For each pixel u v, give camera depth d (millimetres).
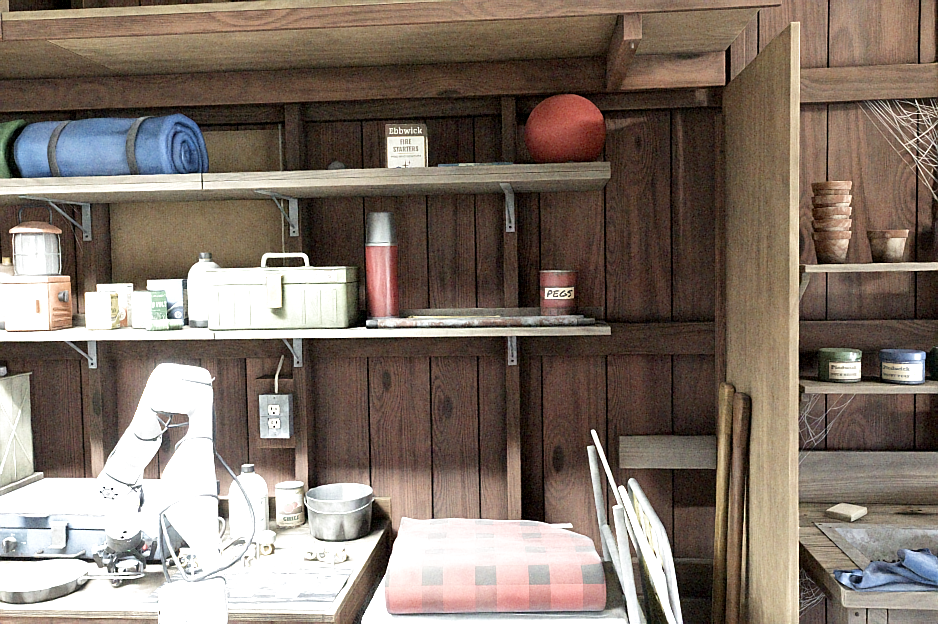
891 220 2278
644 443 2261
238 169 2430
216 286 2098
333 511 2145
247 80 2288
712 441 2244
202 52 2087
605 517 2230
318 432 2458
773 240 1730
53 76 2322
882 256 2065
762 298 1824
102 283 2436
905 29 2248
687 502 2370
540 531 1961
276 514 2302
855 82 2222
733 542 1973
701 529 2370
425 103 2331
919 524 2041
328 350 2396
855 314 2300
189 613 1332
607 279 2357
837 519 2088
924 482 2196
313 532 2181
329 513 2140
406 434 2435
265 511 2163
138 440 1640
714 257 2325
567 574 1706
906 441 2306
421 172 1967
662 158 2325
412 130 2186
